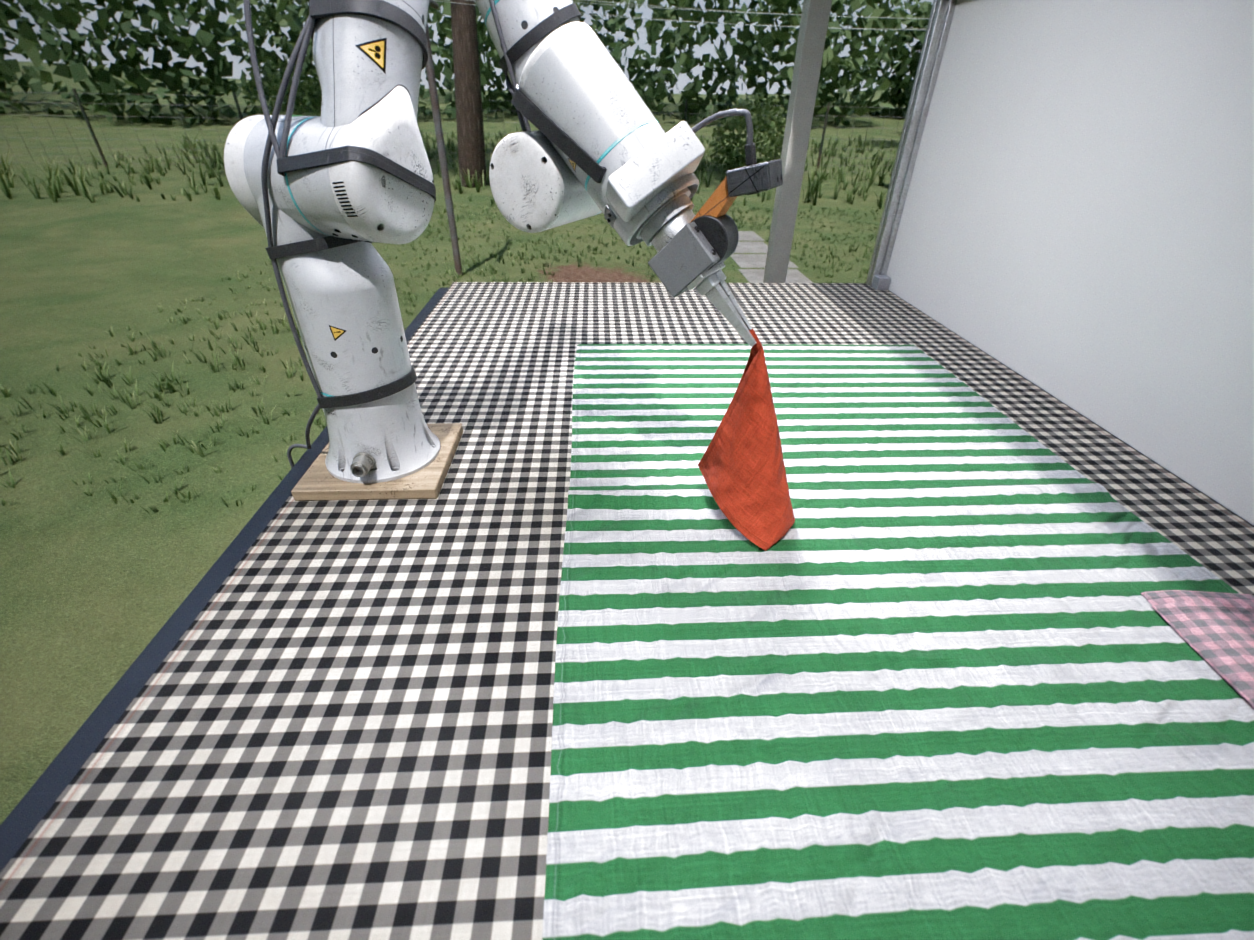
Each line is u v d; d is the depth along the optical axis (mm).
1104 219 983
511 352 1248
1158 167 888
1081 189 1029
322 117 580
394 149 589
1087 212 1017
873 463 883
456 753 484
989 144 1267
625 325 1408
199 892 397
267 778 464
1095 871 415
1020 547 719
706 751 487
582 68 547
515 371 1161
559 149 594
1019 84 1175
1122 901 400
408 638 585
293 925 382
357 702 523
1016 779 471
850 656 574
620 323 1420
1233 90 782
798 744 494
